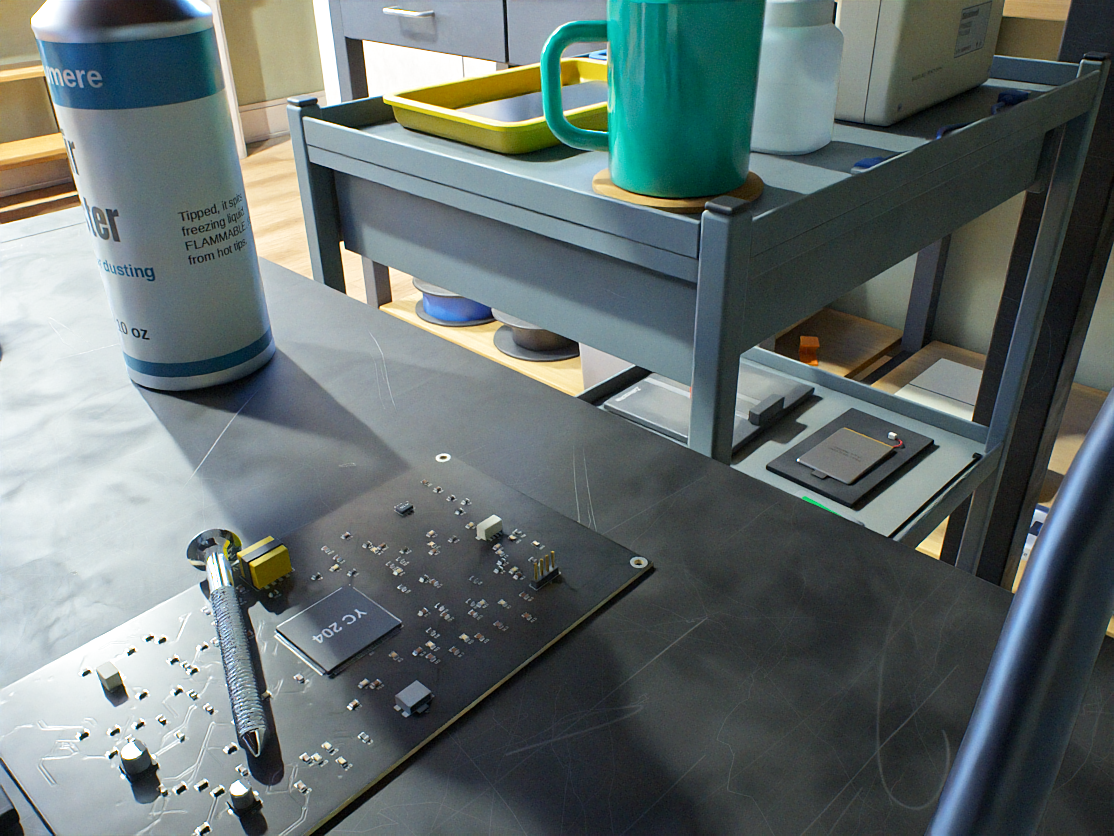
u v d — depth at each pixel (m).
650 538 0.314
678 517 0.323
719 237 0.421
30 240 0.580
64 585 0.298
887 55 0.614
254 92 3.816
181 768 0.234
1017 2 0.903
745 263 0.432
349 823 0.222
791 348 1.748
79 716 0.250
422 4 1.499
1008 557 1.012
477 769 0.235
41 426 0.384
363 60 1.733
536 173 0.563
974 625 0.276
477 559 0.303
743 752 0.238
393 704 0.251
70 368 0.429
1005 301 0.908
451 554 0.306
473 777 0.233
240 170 0.394
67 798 0.227
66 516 0.330
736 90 0.476
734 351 0.453
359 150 0.591
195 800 0.226
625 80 0.481
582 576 0.295
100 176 0.360
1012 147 0.635
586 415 0.384
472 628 0.276
